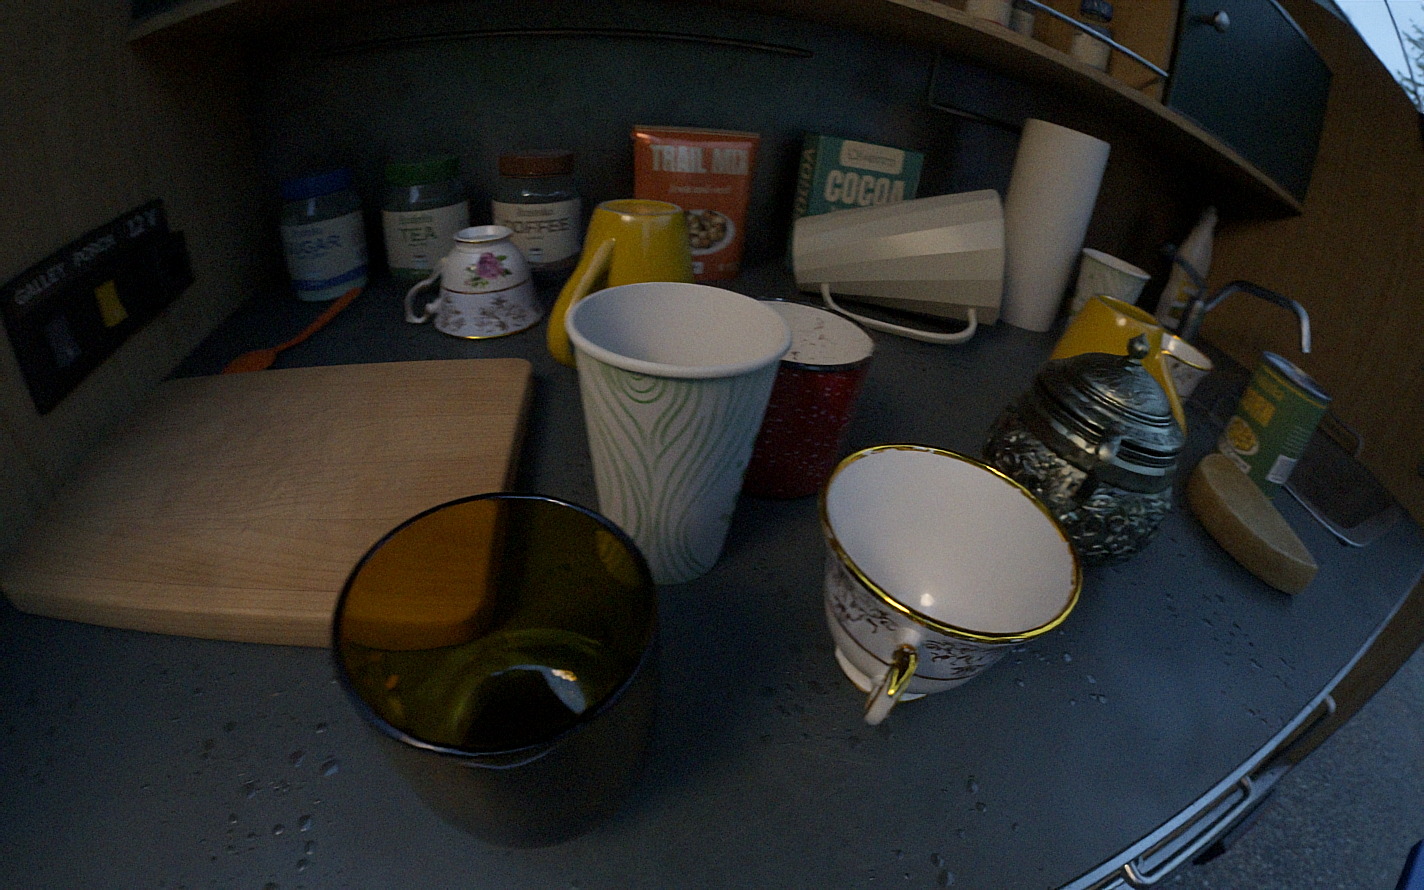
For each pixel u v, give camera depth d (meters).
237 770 0.147
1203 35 0.344
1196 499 0.319
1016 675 0.214
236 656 0.182
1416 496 0.374
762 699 0.202
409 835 0.146
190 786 0.136
